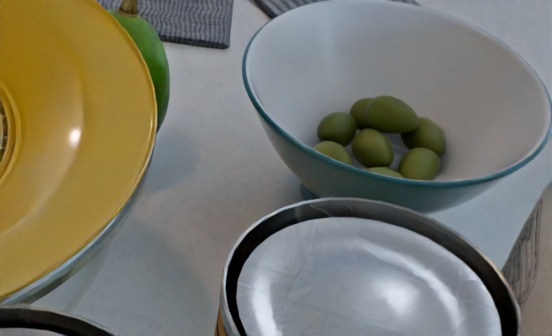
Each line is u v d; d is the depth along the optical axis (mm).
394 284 279
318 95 466
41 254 291
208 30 536
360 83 472
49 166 325
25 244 294
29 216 304
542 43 561
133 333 400
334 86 469
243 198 457
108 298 411
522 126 429
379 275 281
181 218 445
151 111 337
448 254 289
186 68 518
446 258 288
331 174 394
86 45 362
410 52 468
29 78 359
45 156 330
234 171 469
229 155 476
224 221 446
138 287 416
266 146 482
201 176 465
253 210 452
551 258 352
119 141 327
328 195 415
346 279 279
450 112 462
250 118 496
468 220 460
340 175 391
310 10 457
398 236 292
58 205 307
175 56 524
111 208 305
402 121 444
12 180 326
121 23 426
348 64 470
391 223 298
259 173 469
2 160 335
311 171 403
